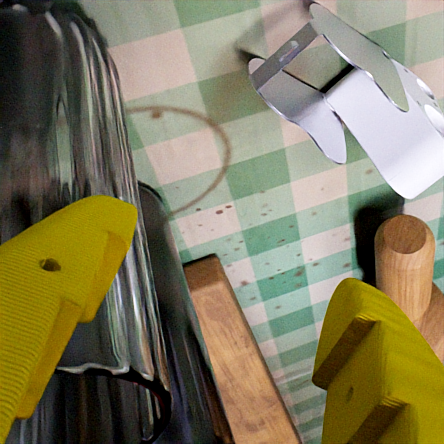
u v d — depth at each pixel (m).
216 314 0.285
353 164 0.269
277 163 0.252
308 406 0.460
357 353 0.067
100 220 0.060
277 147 0.245
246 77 0.214
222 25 0.196
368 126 0.218
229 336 0.305
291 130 0.241
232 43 0.202
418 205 0.311
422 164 0.210
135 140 0.218
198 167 0.238
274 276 0.314
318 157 0.258
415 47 0.231
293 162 0.255
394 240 0.272
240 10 0.194
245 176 0.251
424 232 0.273
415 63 0.237
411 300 0.291
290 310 0.345
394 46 0.227
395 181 0.213
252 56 0.209
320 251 0.311
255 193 0.261
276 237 0.290
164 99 0.209
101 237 0.058
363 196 0.289
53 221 0.057
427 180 0.214
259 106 0.226
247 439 0.415
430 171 0.211
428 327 0.321
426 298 0.299
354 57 0.188
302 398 0.445
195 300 0.271
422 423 0.055
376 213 0.304
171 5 0.185
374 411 0.058
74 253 0.054
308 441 0.519
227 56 0.205
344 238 0.310
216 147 0.234
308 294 0.339
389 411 0.057
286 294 0.331
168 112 0.214
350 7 0.208
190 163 0.235
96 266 0.055
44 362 0.052
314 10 0.191
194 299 0.270
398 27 0.221
